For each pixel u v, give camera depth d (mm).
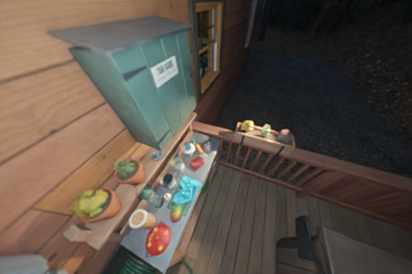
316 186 1529
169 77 684
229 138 1470
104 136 650
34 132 428
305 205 1785
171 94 742
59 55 435
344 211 1729
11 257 445
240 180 2043
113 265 956
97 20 504
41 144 451
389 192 1260
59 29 416
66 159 529
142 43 463
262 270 1363
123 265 909
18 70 369
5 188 403
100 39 413
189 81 899
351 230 1588
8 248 443
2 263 408
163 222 898
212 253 1459
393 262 753
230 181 2033
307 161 1261
